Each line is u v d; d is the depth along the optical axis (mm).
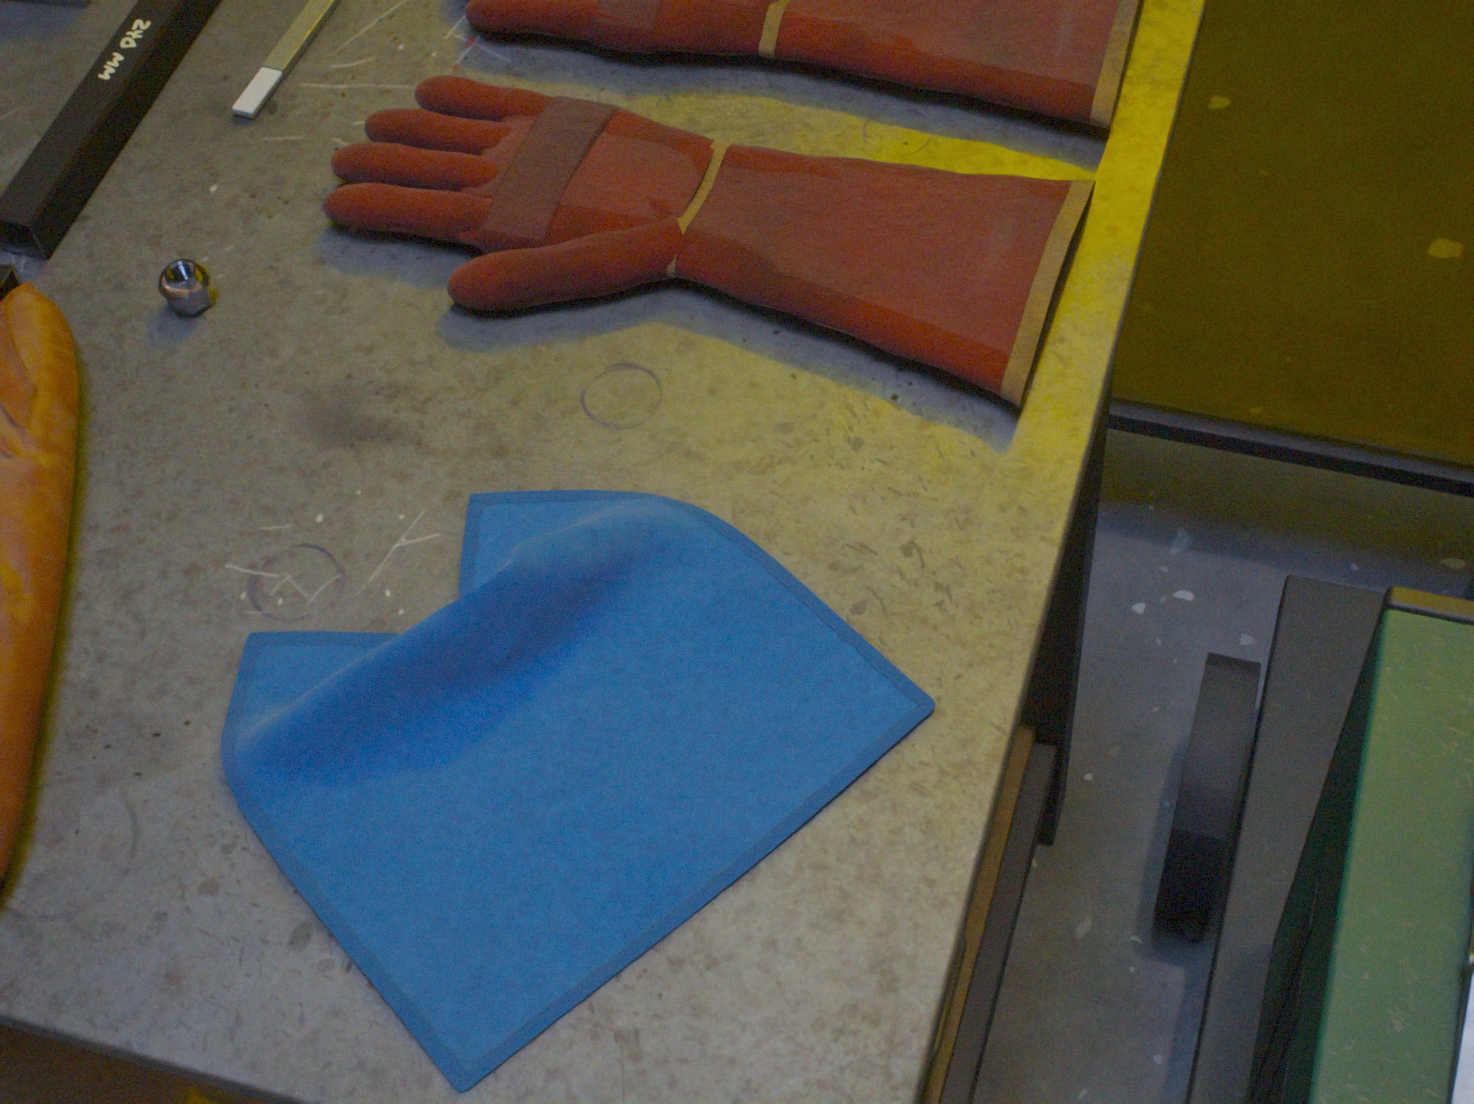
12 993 760
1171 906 1520
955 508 860
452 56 1047
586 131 969
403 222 957
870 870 765
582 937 755
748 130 1000
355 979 754
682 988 743
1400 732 988
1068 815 1664
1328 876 1027
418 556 864
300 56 1053
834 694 807
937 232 920
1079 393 891
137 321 954
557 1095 723
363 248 971
